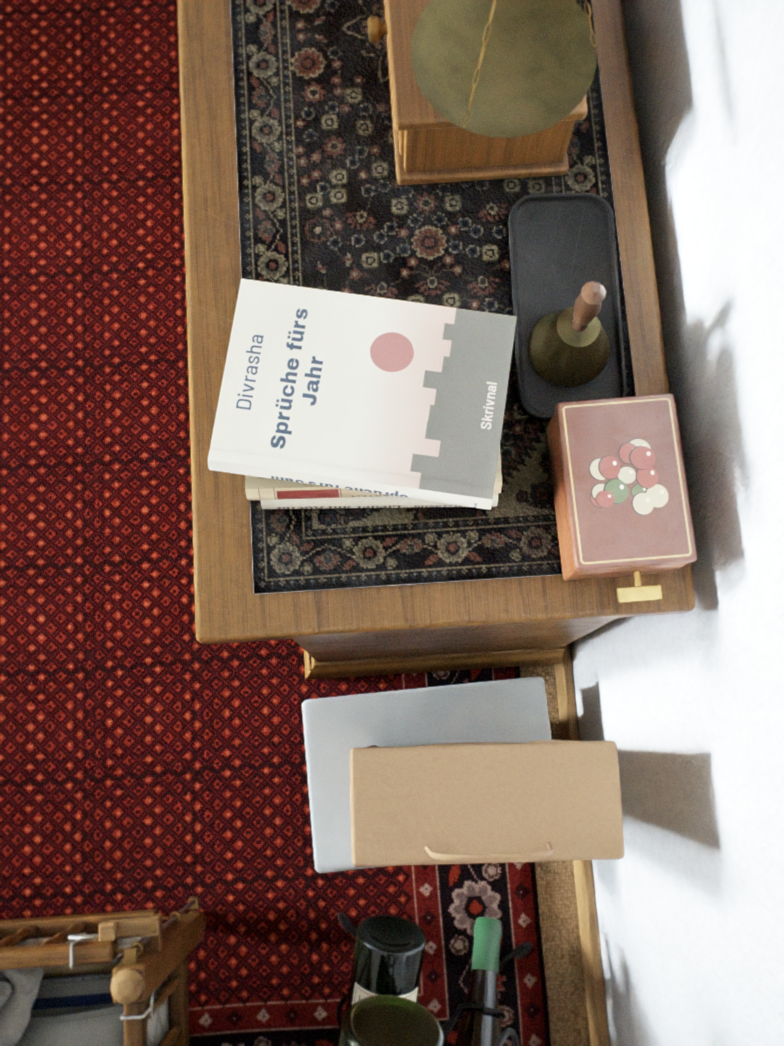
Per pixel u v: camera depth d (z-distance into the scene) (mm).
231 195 813
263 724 1417
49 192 1572
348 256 800
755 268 642
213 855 1383
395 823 779
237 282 799
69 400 1508
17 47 1620
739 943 757
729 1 659
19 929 1226
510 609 749
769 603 653
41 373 1516
